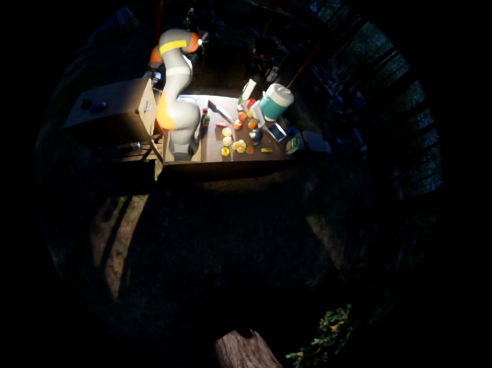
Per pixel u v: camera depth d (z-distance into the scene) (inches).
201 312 46.72
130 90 26.22
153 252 51.50
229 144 40.04
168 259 53.06
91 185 46.71
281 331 48.44
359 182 131.88
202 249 60.19
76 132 20.23
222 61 108.25
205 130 41.26
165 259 52.55
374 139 192.05
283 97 39.59
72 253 28.75
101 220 44.98
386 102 103.98
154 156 56.36
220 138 42.17
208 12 110.92
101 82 59.70
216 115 44.29
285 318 54.30
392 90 83.08
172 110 20.68
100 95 22.26
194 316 45.49
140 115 27.83
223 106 46.50
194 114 23.17
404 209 54.19
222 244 64.05
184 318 43.17
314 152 84.67
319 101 150.51
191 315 45.24
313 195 93.60
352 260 92.99
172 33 12.87
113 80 64.54
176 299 46.63
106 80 61.92
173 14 144.93
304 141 83.10
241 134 45.25
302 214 85.26
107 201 49.14
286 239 76.18
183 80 19.33
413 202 46.01
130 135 33.89
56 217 28.39
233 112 47.10
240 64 111.35
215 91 91.28
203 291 52.84
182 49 16.81
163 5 22.84
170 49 14.73
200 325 43.86
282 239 75.38
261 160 44.93
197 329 42.10
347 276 85.34
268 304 59.55
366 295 34.84
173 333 36.10
